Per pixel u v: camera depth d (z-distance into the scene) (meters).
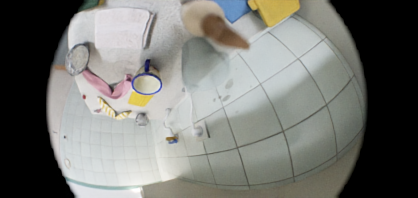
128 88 0.288
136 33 0.137
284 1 0.070
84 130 0.348
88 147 0.323
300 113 0.156
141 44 0.170
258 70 0.251
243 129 0.270
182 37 0.220
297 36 0.142
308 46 0.122
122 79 0.258
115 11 0.053
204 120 0.385
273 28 0.200
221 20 0.078
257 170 0.210
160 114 0.636
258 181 0.195
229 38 0.076
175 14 0.149
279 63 0.202
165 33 0.190
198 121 0.422
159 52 0.239
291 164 0.144
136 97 0.366
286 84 0.189
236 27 0.220
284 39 0.179
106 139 0.556
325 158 0.067
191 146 0.437
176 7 0.131
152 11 0.118
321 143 0.093
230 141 0.295
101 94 0.249
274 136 0.200
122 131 0.752
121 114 0.418
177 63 0.305
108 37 0.095
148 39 0.185
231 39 0.077
